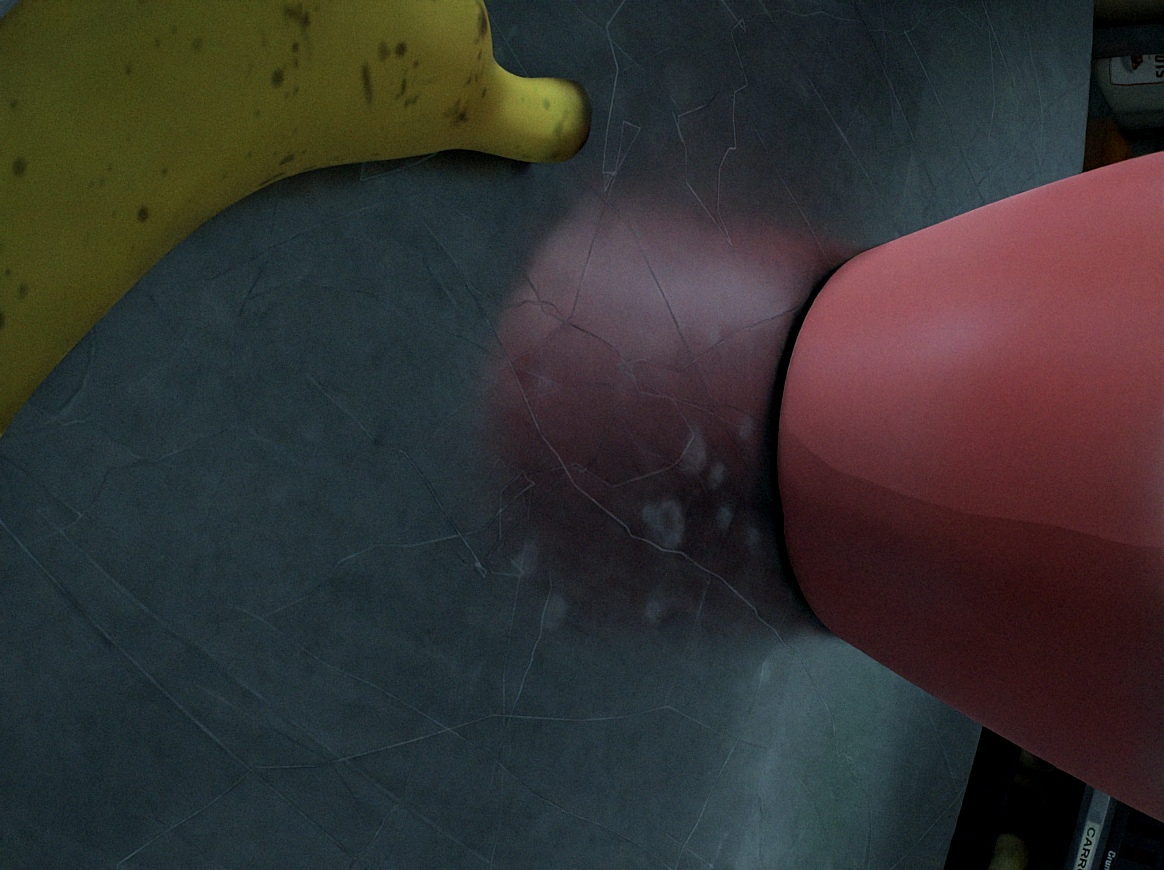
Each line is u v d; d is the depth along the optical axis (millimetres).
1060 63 271
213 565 125
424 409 144
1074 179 148
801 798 207
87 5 75
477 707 154
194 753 125
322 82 98
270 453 130
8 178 72
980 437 140
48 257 78
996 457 137
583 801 168
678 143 172
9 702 107
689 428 178
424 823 149
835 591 182
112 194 82
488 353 151
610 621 169
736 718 191
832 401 174
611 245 164
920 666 168
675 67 170
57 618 112
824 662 208
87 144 77
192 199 92
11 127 71
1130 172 133
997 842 1631
